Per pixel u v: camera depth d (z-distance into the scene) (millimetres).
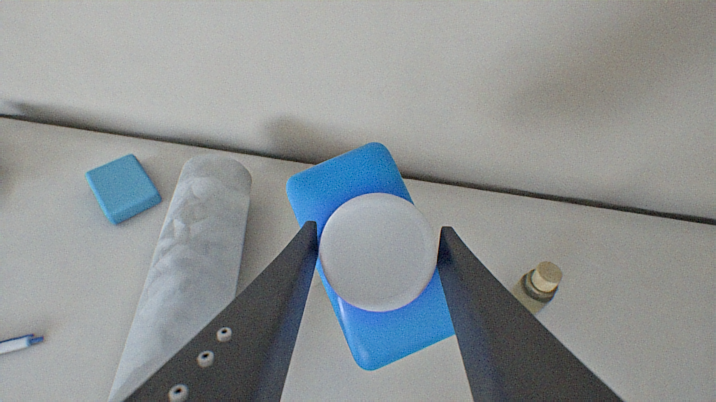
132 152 540
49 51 480
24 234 448
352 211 104
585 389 62
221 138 549
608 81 384
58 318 387
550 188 513
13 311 390
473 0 348
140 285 413
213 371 65
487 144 474
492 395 69
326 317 397
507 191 531
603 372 371
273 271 96
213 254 355
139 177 479
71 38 459
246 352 69
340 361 370
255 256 440
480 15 357
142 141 555
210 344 71
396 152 511
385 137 494
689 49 348
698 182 462
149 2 405
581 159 466
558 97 408
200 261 344
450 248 111
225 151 570
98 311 393
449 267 109
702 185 464
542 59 379
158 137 572
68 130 564
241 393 61
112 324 385
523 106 424
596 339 392
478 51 384
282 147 542
